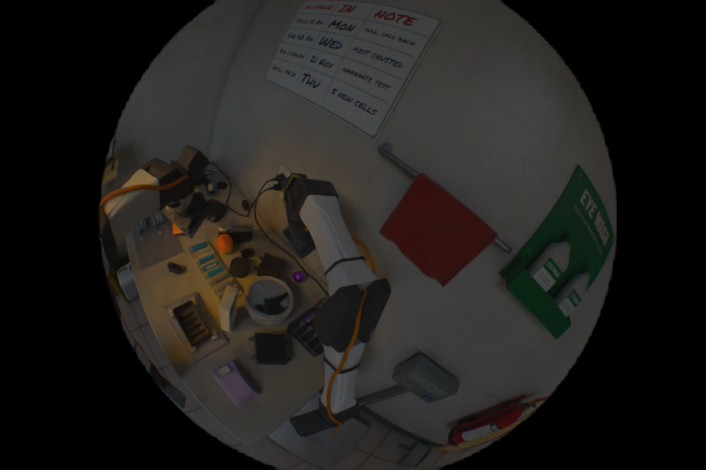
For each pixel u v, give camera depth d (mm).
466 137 451
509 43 299
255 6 617
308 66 610
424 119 491
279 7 595
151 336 681
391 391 742
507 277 434
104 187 426
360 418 975
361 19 469
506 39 298
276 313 570
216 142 1052
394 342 725
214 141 1065
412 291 633
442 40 394
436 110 469
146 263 456
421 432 830
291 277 764
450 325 591
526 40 258
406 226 533
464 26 345
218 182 913
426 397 599
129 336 126
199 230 693
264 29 671
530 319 445
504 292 482
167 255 536
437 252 504
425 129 497
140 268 428
